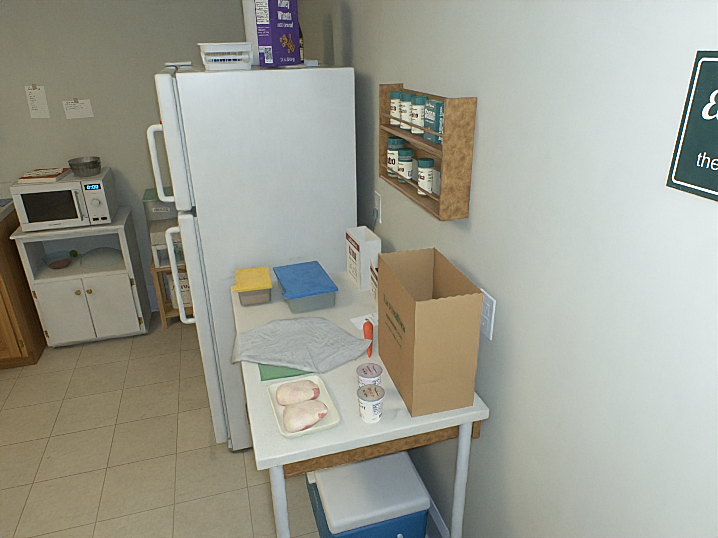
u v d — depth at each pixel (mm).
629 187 805
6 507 2137
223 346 2149
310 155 1939
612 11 791
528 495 1226
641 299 811
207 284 2026
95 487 2229
